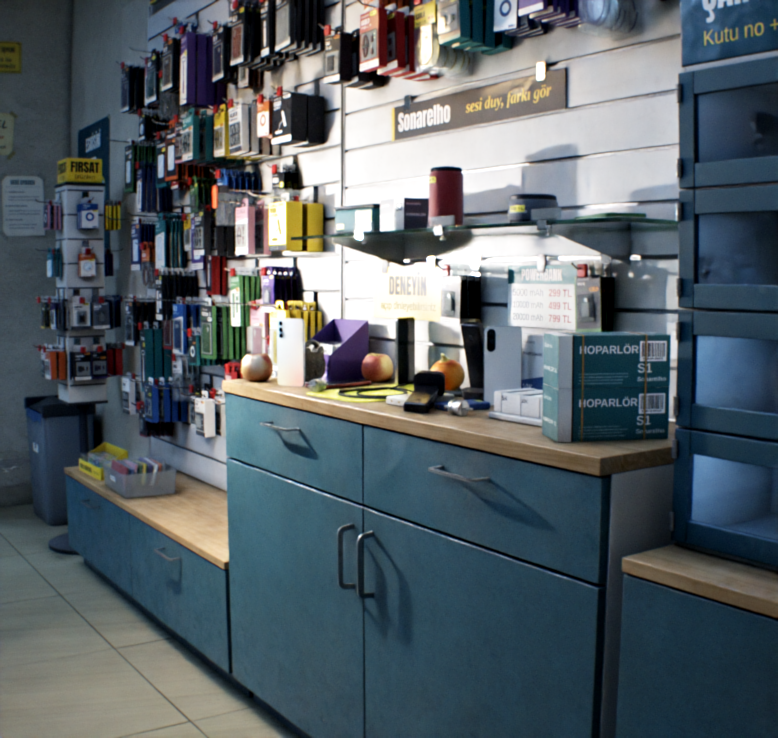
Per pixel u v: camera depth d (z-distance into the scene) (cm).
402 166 244.3
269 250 277.8
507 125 211.4
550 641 153.8
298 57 285.4
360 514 198.9
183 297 347.6
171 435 374.2
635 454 147.3
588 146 192.0
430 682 181.2
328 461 208.5
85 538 360.0
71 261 394.5
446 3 202.6
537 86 202.3
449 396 206.2
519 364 200.8
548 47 199.7
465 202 224.5
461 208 209.8
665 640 134.2
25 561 384.5
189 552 275.0
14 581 358.0
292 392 223.9
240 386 240.9
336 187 270.4
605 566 145.5
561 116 197.7
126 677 272.9
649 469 149.4
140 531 308.2
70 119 485.1
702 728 128.7
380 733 196.4
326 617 212.3
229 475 250.0
